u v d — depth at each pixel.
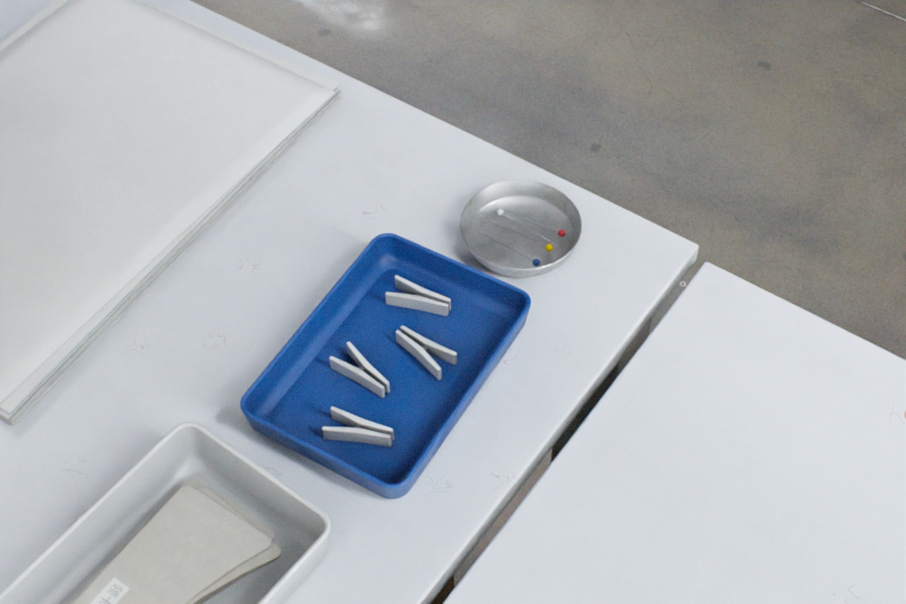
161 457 0.759
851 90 2.320
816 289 2.022
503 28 2.436
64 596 0.725
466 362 0.829
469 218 0.903
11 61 1.010
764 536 0.751
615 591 0.730
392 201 0.925
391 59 2.381
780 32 2.425
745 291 0.869
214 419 0.807
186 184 0.919
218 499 0.749
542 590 0.731
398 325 0.848
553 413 0.808
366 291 0.867
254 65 1.001
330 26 2.445
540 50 2.394
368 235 0.905
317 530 0.738
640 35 2.420
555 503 0.767
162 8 1.050
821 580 0.732
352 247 0.898
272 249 0.897
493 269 0.873
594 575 0.736
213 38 1.023
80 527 0.723
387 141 0.965
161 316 0.860
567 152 2.221
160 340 0.847
